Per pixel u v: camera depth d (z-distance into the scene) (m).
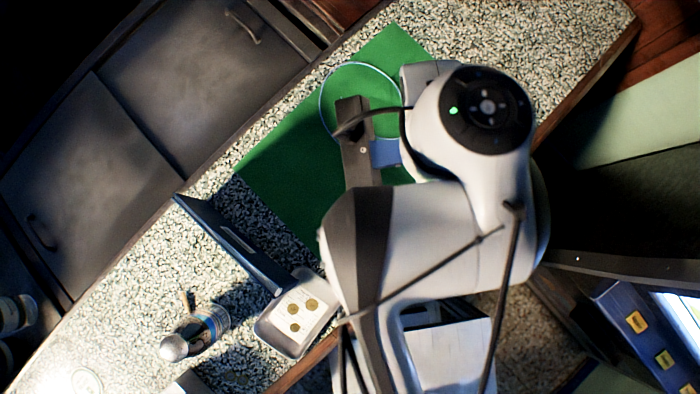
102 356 0.925
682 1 0.803
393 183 0.944
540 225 0.360
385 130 0.950
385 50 0.959
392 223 0.357
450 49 0.960
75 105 1.178
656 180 1.140
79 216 1.162
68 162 1.170
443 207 0.360
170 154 1.188
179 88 1.197
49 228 1.160
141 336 0.928
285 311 0.927
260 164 0.946
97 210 1.163
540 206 0.365
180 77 1.199
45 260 1.155
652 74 1.064
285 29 1.182
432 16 0.964
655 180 1.146
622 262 0.987
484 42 0.961
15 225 1.154
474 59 0.959
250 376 0.924
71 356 0.924
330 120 0.951
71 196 1.165
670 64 0.974
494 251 0.353
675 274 0.762
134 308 0.931
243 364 0.925
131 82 1.198
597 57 0.961
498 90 0.336
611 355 1.417
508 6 0.966
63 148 1.172
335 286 0.376
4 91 2.030
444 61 0.485
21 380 0.919
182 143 1.189
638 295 0.967
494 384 1.109
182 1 1.211
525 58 0.959
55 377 0.921
